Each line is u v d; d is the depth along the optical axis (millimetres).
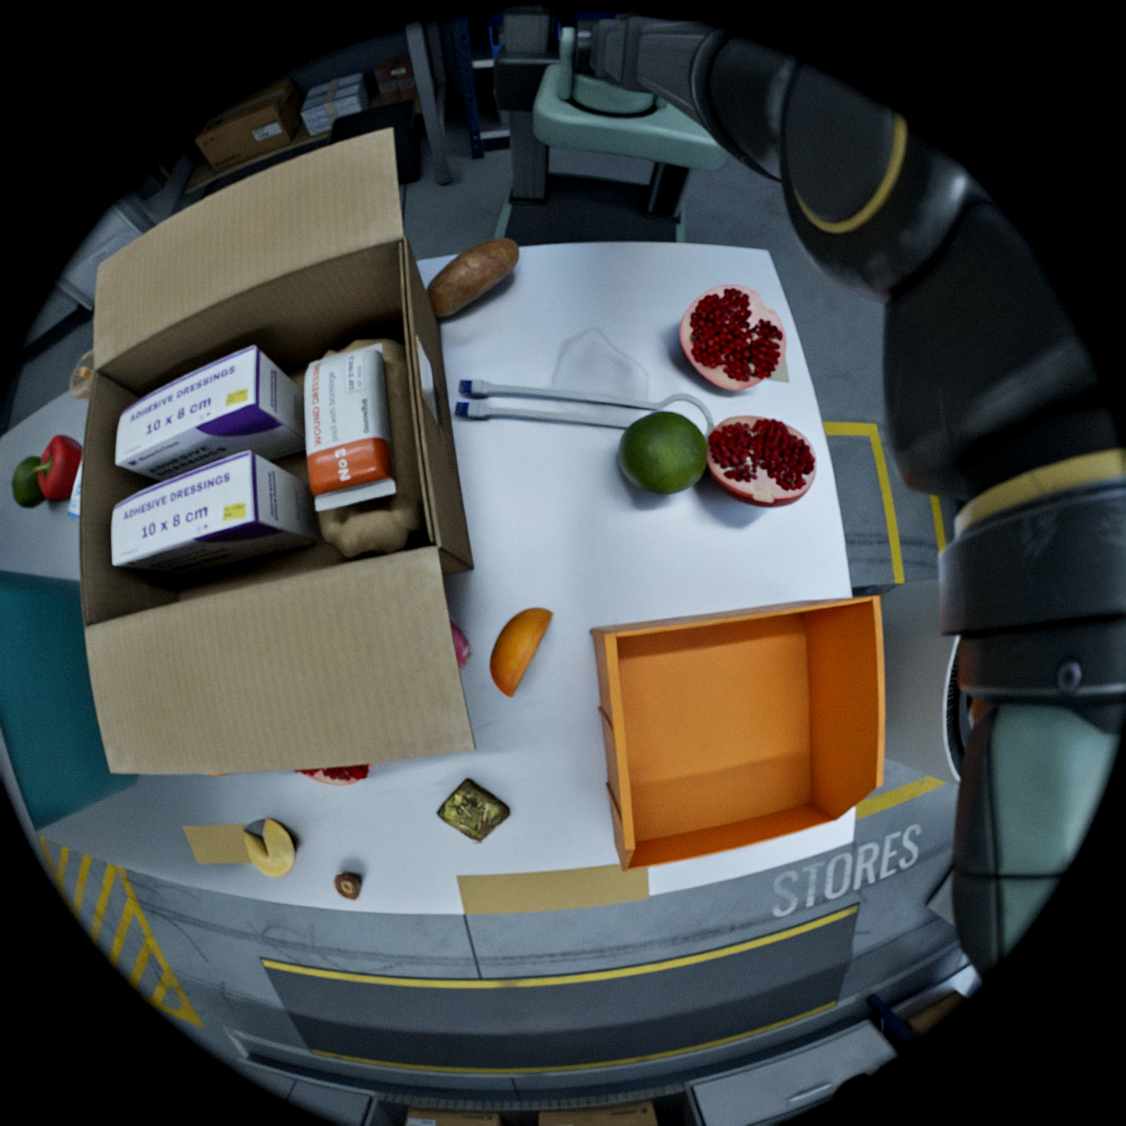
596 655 447
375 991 1262
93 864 1241
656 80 187
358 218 304
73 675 353
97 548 318
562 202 1129
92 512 313
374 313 407
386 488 365
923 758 434
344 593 301
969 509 54
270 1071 1097
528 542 464
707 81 103
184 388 334
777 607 387
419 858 447
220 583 450
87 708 367
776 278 485
